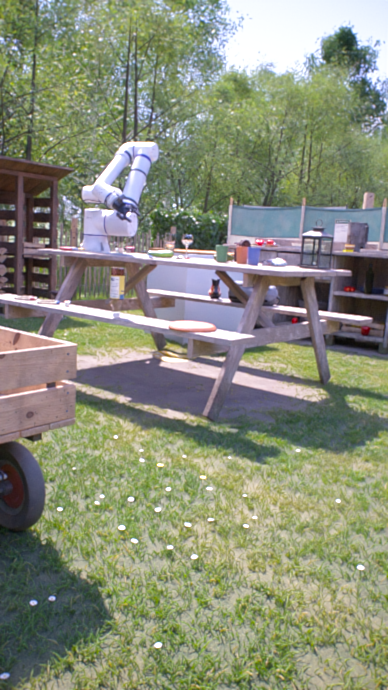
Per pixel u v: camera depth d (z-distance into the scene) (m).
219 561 1.616
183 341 5.060
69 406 1.626
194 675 1.188
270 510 1.975
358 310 5.873
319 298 6.119
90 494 1.998
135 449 2.450
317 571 1.596
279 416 3.058
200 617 1.377
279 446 2.607
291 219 6.554
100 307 4.210
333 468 2.361
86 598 1.412
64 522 1.770
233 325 5.350
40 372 1.531
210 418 2.908
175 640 1.298
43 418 1.562
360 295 5.294
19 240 6.260
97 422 2.771
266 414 3.096
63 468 2.184
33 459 1.676
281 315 5.942
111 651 1.242
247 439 2.657
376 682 1.215
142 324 2.926
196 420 2.922
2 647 1.240
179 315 5.077
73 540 1.684
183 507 1.952
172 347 4.829
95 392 3.290
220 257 3.475
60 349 1.571
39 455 2.292
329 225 6.264
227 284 3.516
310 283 3.509
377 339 5.229
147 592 1.457
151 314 4.598
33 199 6.812
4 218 6.448
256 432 2.745
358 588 1.530
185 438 2.606
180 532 1.762
